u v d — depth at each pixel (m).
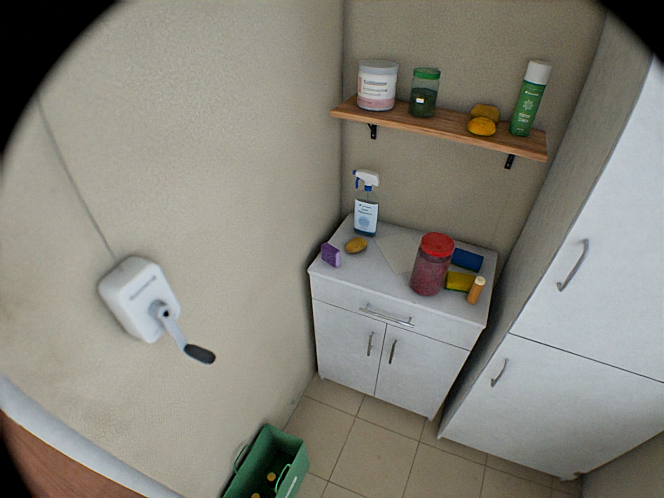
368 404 1.716
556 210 0.789
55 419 0.591
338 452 1.547
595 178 0.579
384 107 0.925
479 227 1.229
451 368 1.256
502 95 0.902
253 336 1.023
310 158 1.012
